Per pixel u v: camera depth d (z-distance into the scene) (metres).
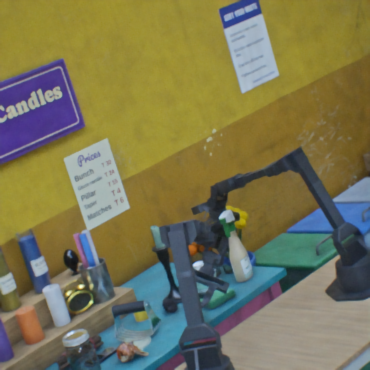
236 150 3.785
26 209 3.108
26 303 2.984
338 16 4.257
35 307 2.964
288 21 4.024
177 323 2.873
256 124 3.869
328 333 2.590
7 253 3.054
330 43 4.212
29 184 3.119
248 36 3.851
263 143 3.895
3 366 2.761
